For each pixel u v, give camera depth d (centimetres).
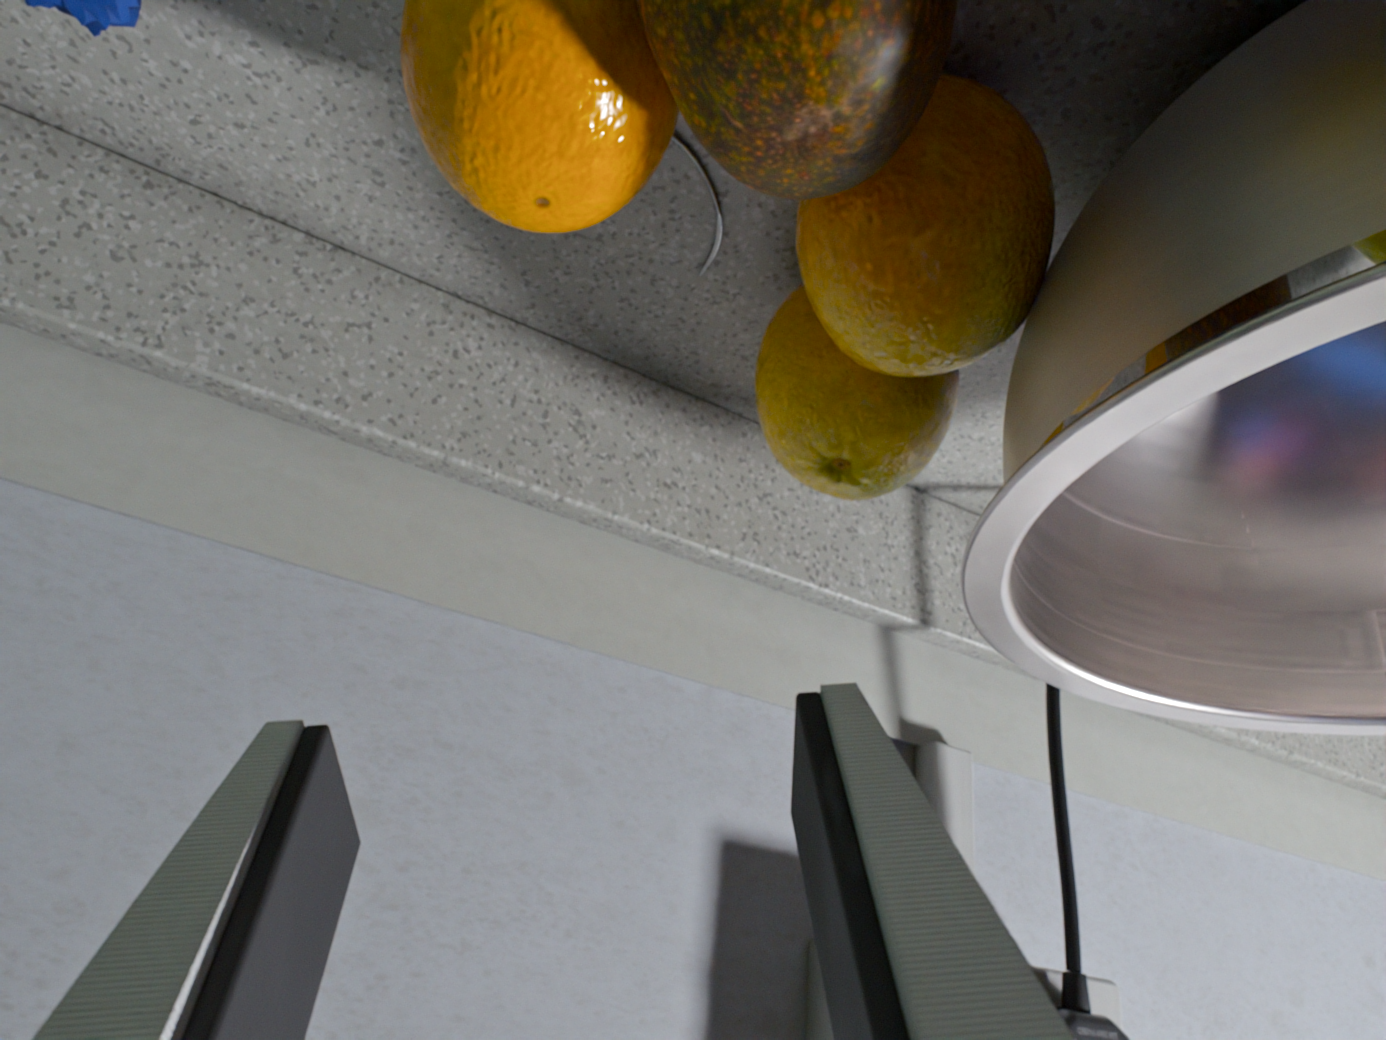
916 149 23.8
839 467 32.7
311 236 37.1
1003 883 45.4
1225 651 34.5
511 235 35.7
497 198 23.5
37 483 31.3
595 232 35.0
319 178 34.4
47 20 29.8
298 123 32.2
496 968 33.5
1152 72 26.5
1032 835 47.2
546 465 38.7
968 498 48.6
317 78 30.4
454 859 34.1
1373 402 34.1
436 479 37.9
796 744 6.9
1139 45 25.8
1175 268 19.6
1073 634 32.4
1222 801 54.0
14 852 28.3
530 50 20.9
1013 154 24.0
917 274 24.3
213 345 33.9
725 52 18.2
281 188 35.1
